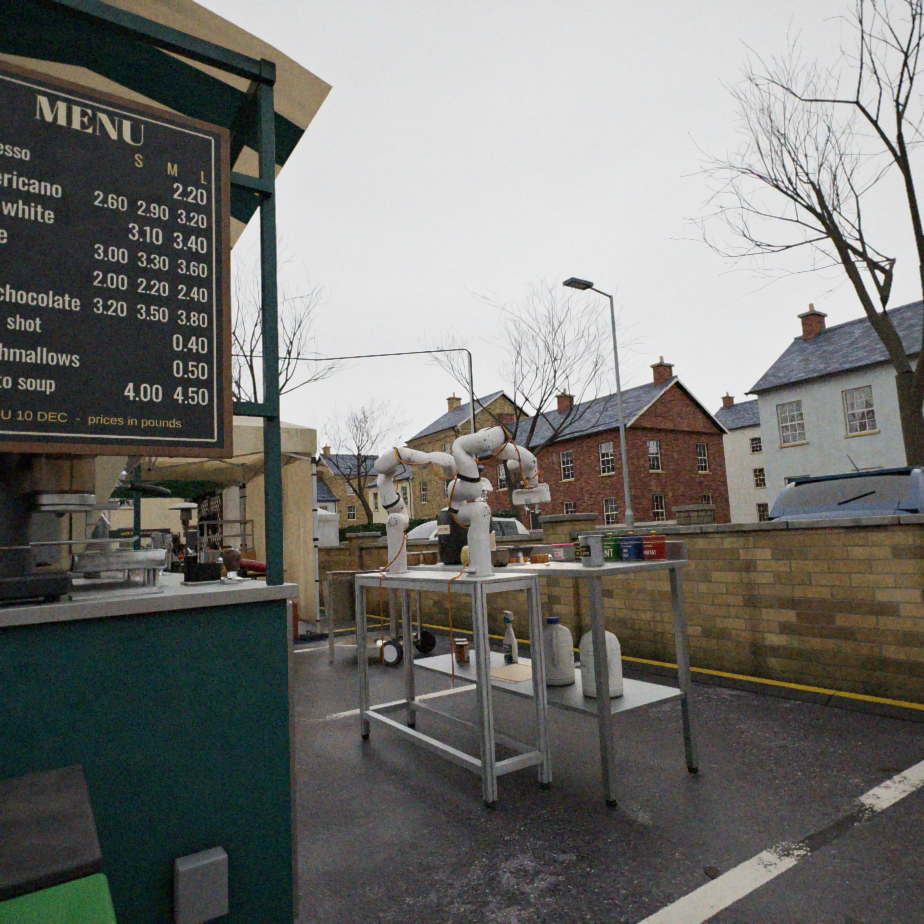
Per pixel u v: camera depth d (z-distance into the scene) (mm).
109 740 1202
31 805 828
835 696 3431
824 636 3659
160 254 1328
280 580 1423
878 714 3193
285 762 1377
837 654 3598
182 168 1375
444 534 3515
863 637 3487
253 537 8801
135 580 2131
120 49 1574
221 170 1424
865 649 3477
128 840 1199
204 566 1668
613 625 5002
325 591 5585
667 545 2751
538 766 2529
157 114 1360
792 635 3815
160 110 1365
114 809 1193
